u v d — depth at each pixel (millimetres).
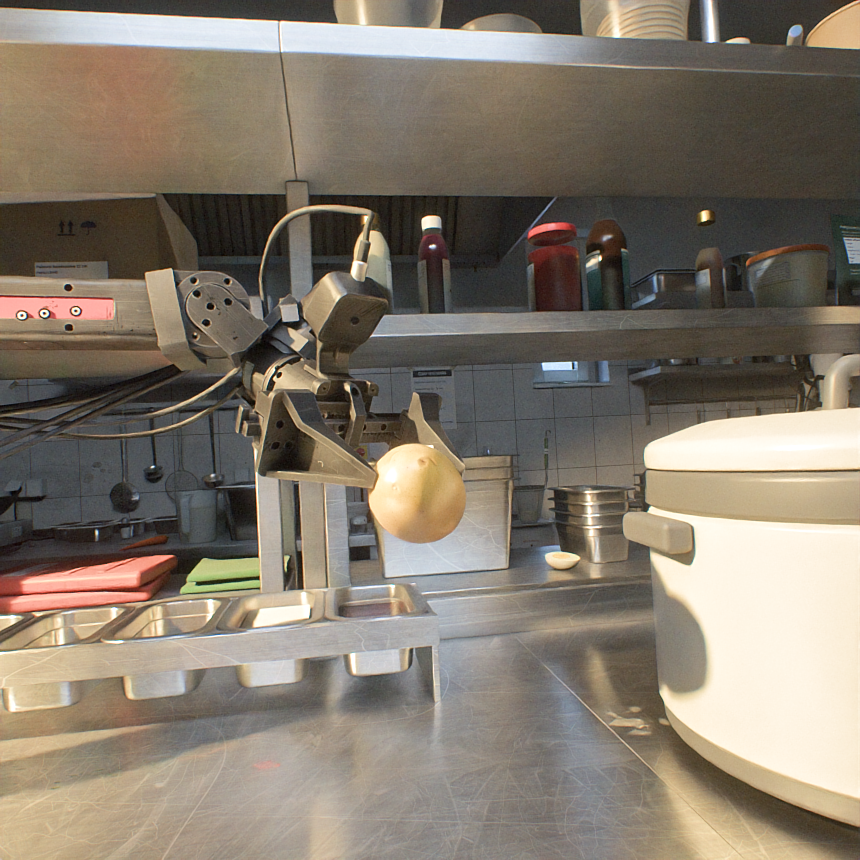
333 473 405
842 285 1214
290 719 626
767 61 640
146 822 457
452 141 747
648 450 547
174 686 620
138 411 2827
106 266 894
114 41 548
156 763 548
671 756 513
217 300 485
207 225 2747
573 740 550
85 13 545
